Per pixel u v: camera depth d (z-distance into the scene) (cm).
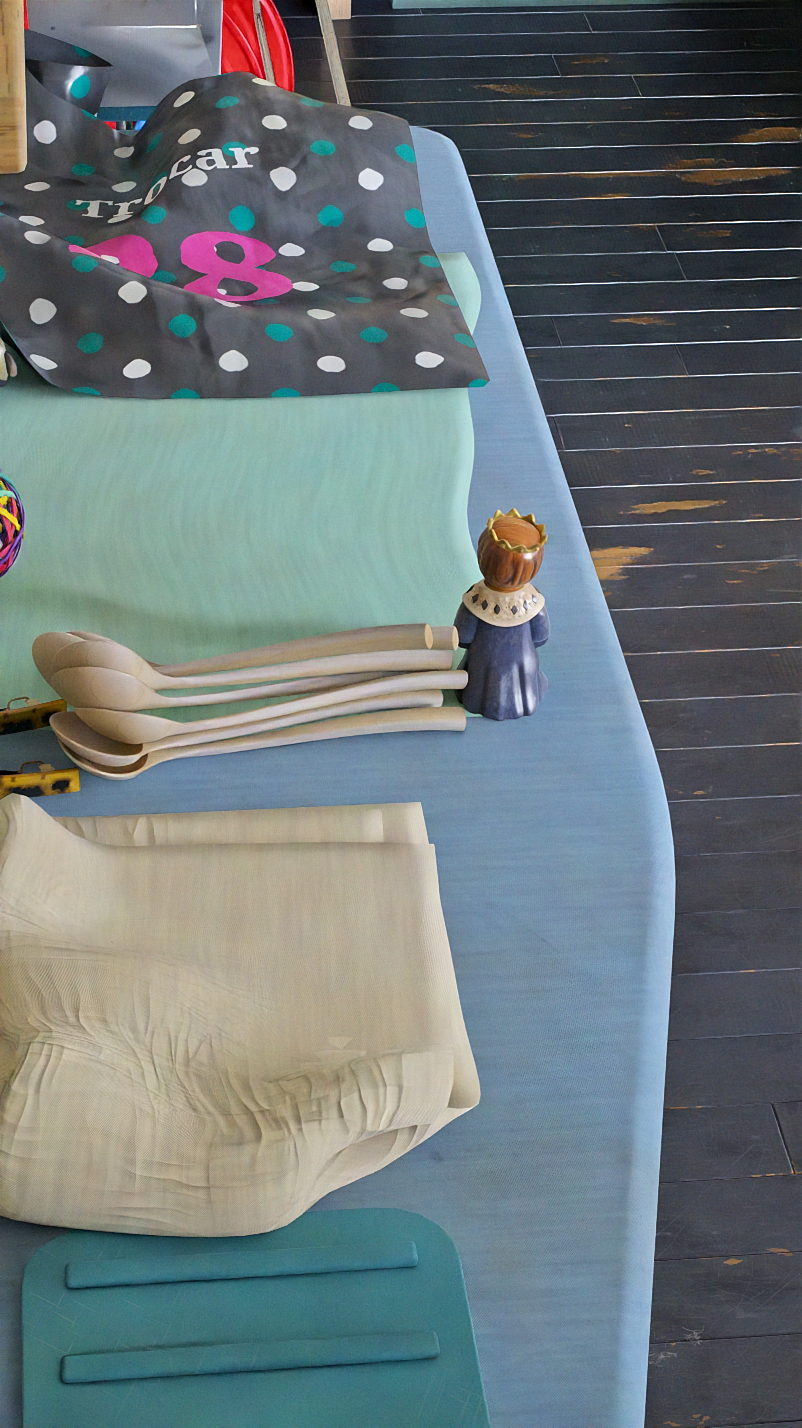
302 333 147.7
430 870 112.6
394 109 403.3
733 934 253.4
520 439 141.8
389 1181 98.6
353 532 134.0
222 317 147.4
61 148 167.0
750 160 391.6
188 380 144.7
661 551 306.7
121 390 144.4
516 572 118.4
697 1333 214.3
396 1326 92.6
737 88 412.5
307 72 413.7
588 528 310.2
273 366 145.6
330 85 409.9
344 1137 96.0
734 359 343.4
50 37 171.9
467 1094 101.8
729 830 266.0
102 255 156.5
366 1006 105.5
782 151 394.4
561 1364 92.0
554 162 389.6
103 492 136.5
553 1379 91.4
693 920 254.9
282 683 120.2
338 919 109.7
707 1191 226.8
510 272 361.4
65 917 108.1
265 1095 98.1
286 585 130.1
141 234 156.9
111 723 114.5
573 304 354.4
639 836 115.2
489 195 380.4
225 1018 103.2
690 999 246.0
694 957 250.6
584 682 124.2
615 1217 97.5
